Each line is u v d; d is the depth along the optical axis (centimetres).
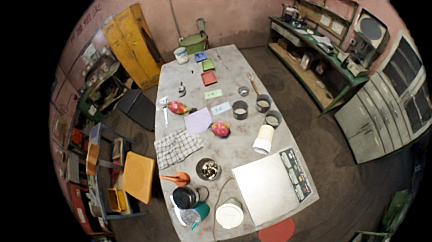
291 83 182.1
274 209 35.7
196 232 37.1
